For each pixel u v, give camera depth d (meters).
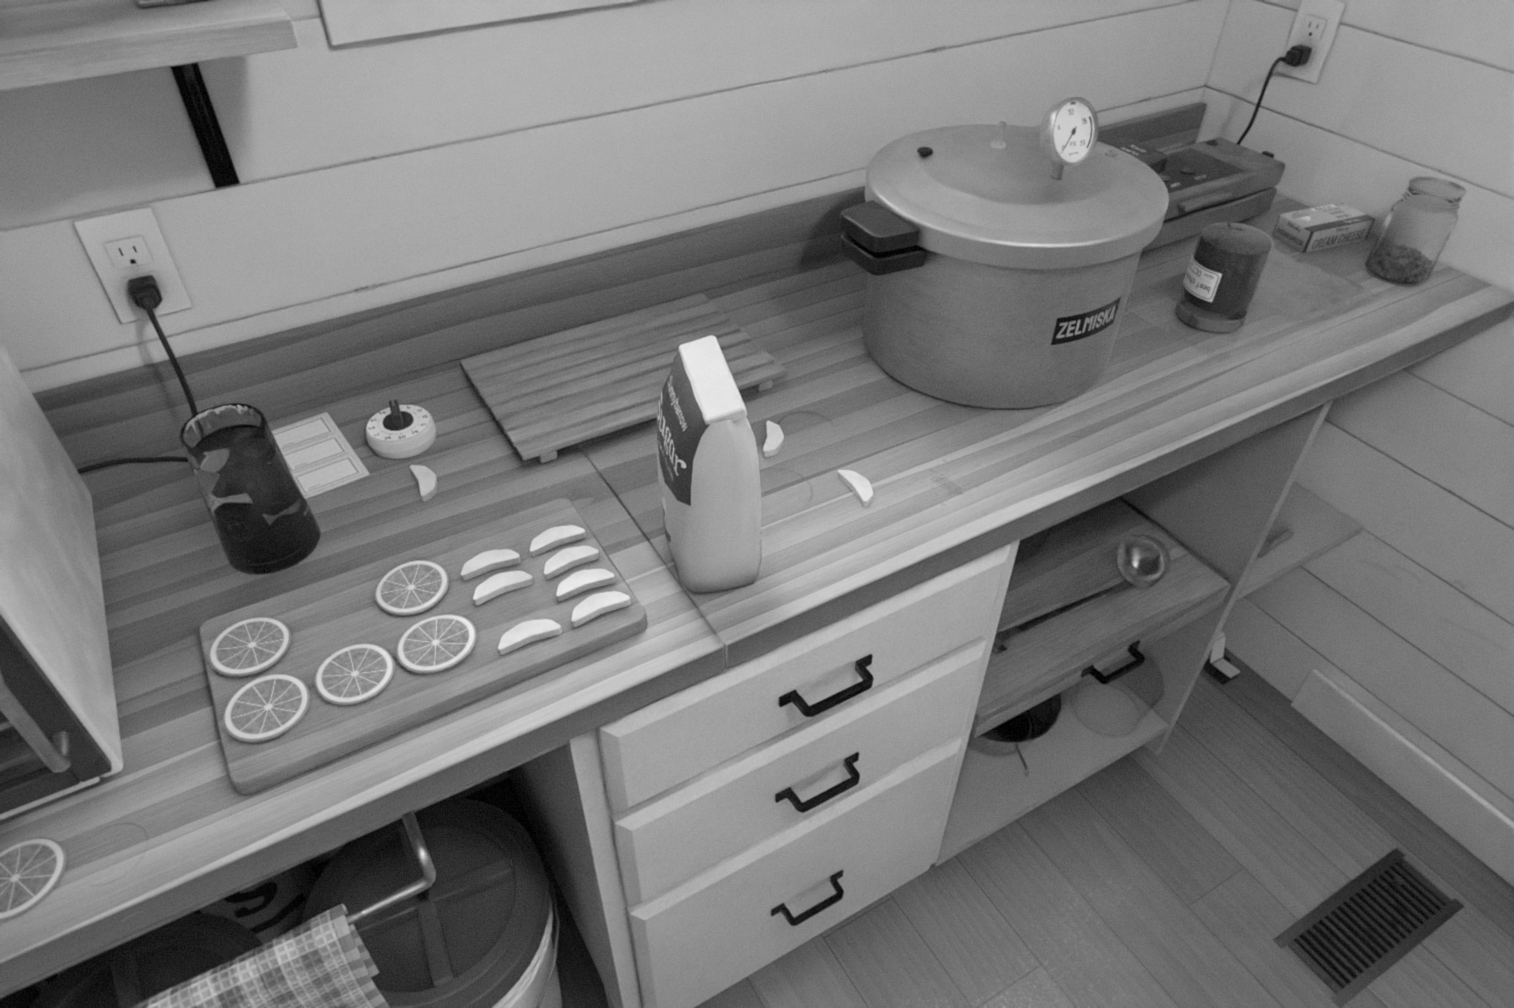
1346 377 1.227
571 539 0.961
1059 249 1.004
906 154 1.152
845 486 1.053
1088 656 1.427
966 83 1.412
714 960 1.318
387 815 0.788
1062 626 1.470
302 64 0.976
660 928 1.179
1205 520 1.559
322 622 0.883
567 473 1.069
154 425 1.093
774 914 1.319
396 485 1.053
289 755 0.778
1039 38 1.432
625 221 1.262
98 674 0.796
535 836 1.730
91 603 0.857
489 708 0.832
